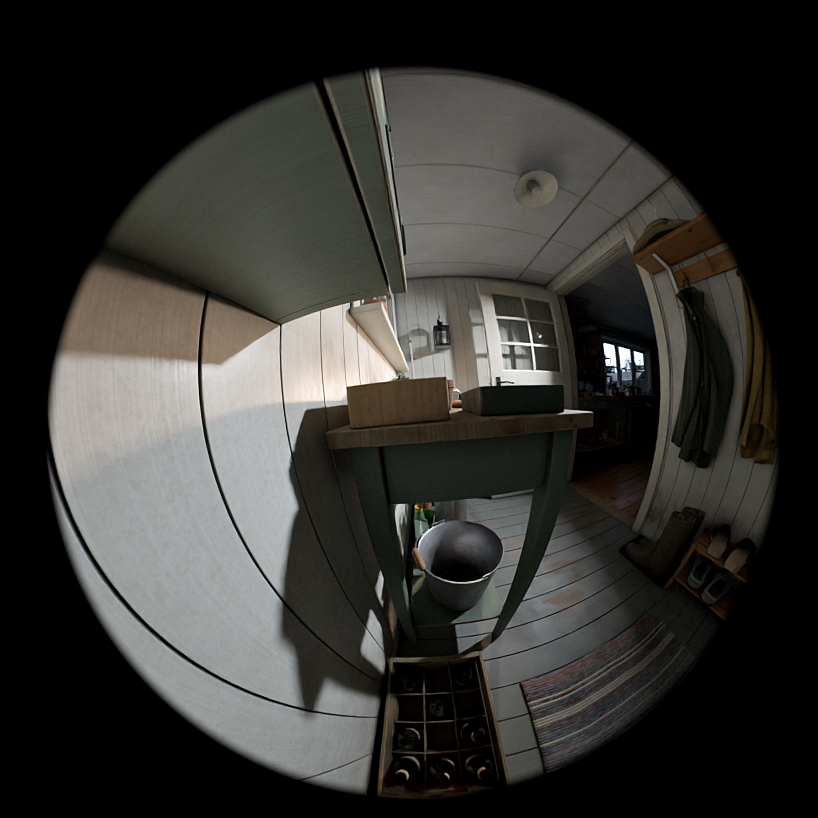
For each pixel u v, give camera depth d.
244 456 0.111
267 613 0.081
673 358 0.309
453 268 1.136
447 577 0.557
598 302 1.206
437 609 0.441
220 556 0.066
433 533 0.588
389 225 0.063
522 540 0.895
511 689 0.171
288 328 0.165
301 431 0.198
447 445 0.264
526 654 0.277
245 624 0.057
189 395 0.062
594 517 0.848
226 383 0.093
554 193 0.248
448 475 0.272
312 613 0.134
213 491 0.077
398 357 0.815
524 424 0.214
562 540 0.782
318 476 0.226
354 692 0.108
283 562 0.126
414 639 0.386
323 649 0.117
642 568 0.320
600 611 0.292
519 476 0.268
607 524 0.732
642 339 1.626
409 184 0.388
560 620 0.352
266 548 0.112
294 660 0.073
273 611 0.088
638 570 0.335
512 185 0.319
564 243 0.605
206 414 0.077
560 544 0.758
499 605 0.410
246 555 0.089
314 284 0.104
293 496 0.168
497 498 1.444
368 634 0.241
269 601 0.090
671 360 0.324
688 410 0.250
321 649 0.114
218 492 0.081
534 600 0.493
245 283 0.072
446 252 0.943
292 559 0.140
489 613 0.389
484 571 0.521
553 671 0.175
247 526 0.100
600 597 0.349
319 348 0.241
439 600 0.437
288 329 0.165
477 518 1.219
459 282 1.258
